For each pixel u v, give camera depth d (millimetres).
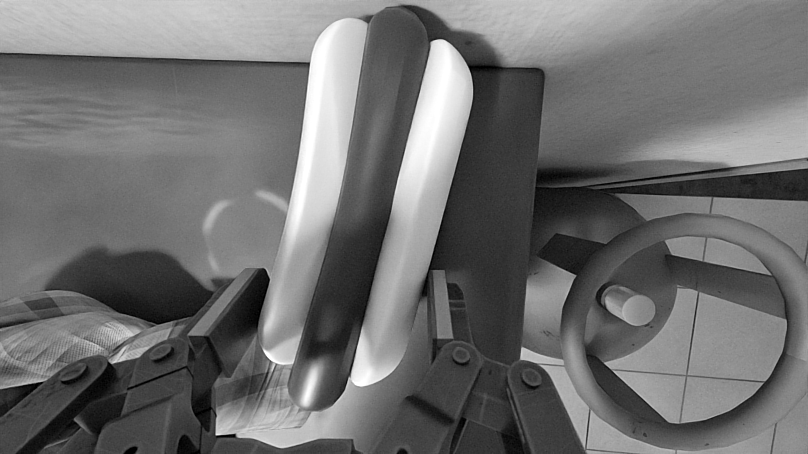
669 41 115
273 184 149
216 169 150
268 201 150
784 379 269
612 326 393
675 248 931
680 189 913
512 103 139
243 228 152
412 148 104
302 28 117
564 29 110
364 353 109
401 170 110
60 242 159
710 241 923
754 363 952
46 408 69
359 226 109
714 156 323
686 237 926
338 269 109
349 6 103
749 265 924
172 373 77
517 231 145
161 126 149
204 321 94
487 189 143
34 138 154
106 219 156
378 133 102
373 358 105
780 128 216
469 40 120
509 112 139
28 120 153
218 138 148
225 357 97
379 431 159
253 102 146
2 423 67
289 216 111
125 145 151
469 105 103
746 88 153
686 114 195
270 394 144
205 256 155
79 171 154
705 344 955
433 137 98
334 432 160
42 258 160
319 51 95
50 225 158
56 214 157
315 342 107
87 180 154
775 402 267
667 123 215
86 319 127
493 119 140
